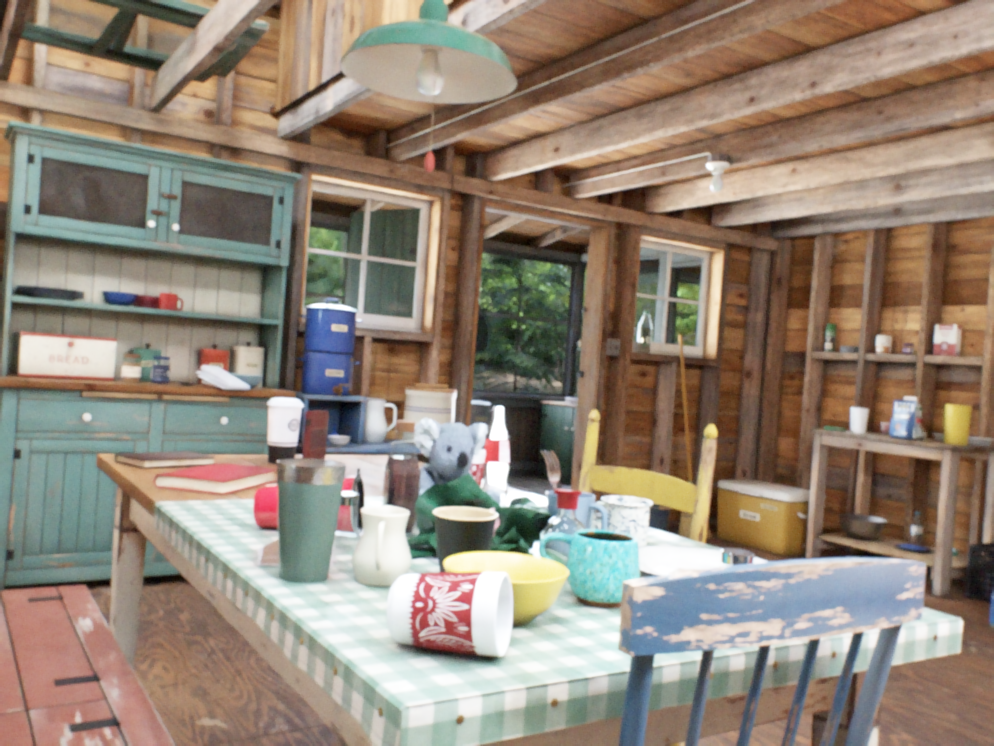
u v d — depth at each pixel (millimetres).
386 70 1874
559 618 1089
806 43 3157
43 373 3707
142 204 3875
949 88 3413
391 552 1174
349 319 4433
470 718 817
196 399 3858
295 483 1155
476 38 1641
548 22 3127
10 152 3998
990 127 3893
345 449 4272
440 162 5067
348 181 4699
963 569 4897
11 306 3883
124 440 3722
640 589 828
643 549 1456
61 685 1539
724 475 6517
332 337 4384
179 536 1499
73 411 3614
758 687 921
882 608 992
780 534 5517
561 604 1154
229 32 3014
